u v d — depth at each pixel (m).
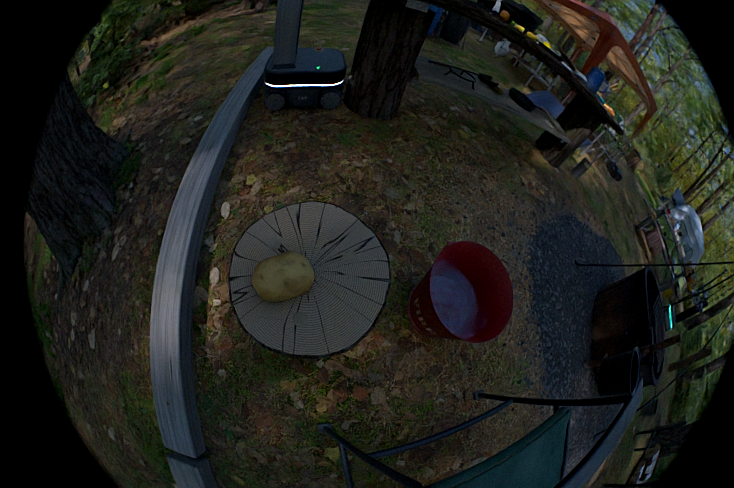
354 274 0.417
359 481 0.467
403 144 1.144
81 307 0.298
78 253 0.354
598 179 2.145
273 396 0.546
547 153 1.595
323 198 0.884
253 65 1.084
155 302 0.460
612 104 14.035
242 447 0.423
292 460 0.455
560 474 0.250
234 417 0.468
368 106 1.115
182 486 0.182
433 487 0.219
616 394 0.190
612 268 1.359
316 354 0.340
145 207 0.629
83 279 0.351
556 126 1.293
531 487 0.243
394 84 0.998
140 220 0.600
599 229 1.518
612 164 2.635
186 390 0.410
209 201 0.723
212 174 0.722
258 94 1.076
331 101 1.079
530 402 0.450
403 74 0.956
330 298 0.387
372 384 0.645
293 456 0.463
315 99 1.033
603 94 0.994
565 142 1.414
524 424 0.665
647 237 2.071
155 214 0.639
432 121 1.322
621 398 0.198
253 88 0.983
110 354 0.329
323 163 0.958
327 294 0.389
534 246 1.100
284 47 0.759
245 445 0.431
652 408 0.653
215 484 0.287
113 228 0.524
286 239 0.409
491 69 2.577
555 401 0.373
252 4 2.151
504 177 1.281
